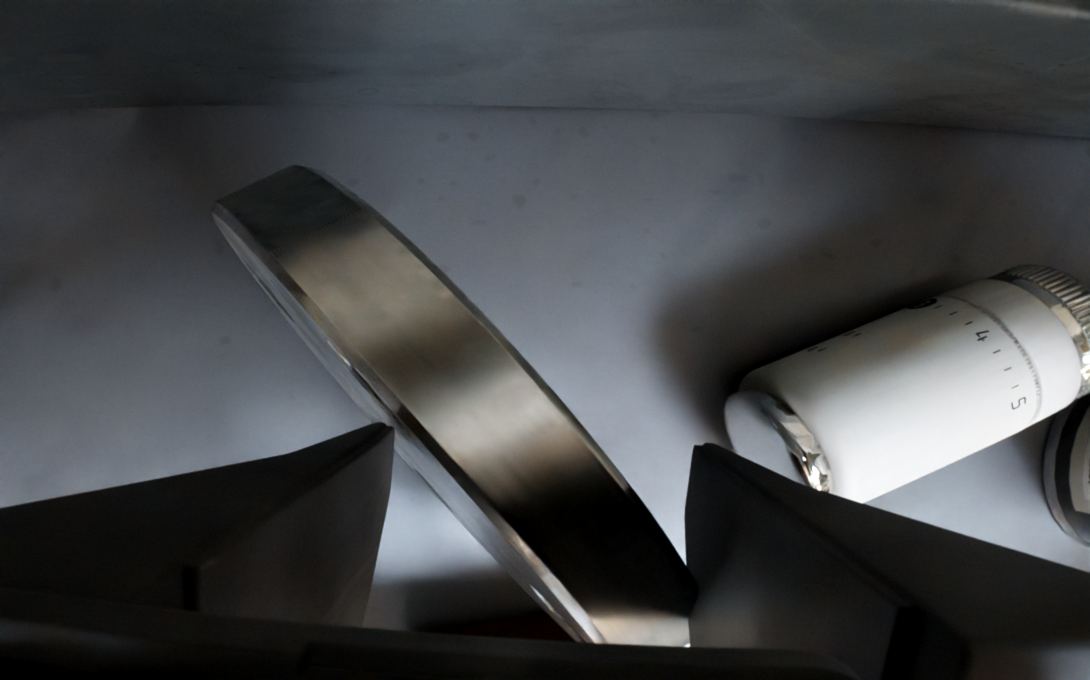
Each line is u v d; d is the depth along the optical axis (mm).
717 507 114
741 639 98
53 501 75
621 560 108
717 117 215
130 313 186
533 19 139
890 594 67
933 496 232
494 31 145
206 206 189
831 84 184
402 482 201
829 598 77
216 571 67
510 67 168
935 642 60
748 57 163
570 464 104
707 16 138
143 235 187
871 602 69
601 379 210
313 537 92
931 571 72
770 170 218
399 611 201
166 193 187
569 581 107
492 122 203
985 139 233
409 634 53
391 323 105
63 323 183
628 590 111
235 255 191
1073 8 132
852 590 72
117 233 185
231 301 191
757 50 158
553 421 104
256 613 76
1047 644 56
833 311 223
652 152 211
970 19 136
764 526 96
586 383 209
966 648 56
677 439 215
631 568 109
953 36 146
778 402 190
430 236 200
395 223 199
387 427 130
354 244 110
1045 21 135
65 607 52
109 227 185
